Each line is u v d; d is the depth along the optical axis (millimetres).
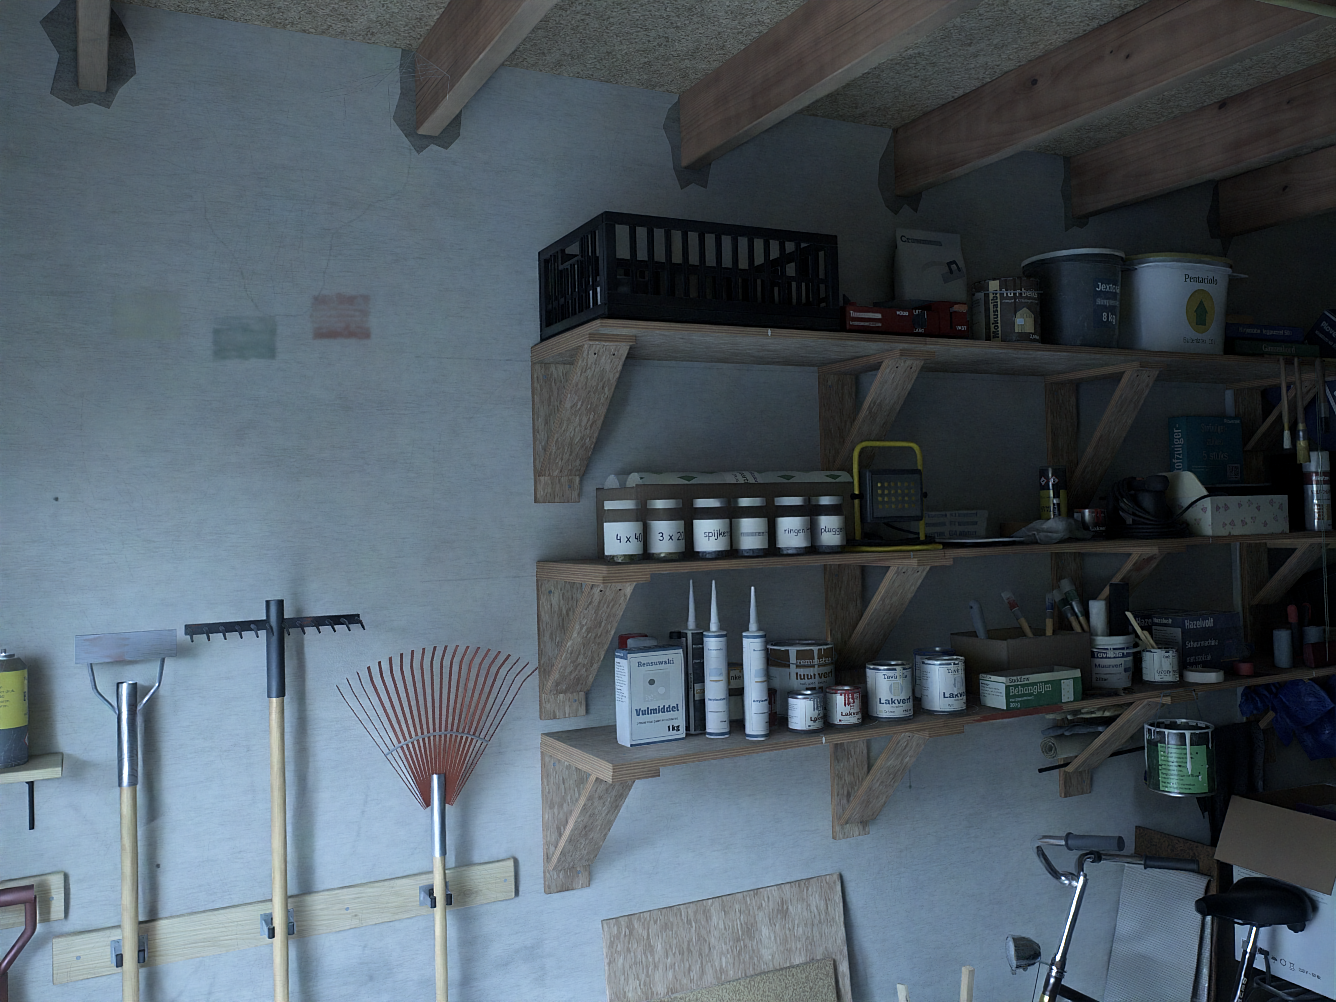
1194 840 3362
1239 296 3536
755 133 2428
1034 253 3152
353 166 2310
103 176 2102
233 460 2187
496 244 2443
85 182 2089
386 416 2323
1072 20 2319
